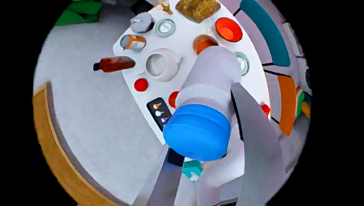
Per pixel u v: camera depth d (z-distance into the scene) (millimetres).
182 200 437
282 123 291
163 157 63
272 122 819
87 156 203
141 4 926
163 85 437
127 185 270
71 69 228
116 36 550
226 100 51
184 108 52
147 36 385
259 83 282
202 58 84
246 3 139
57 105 140
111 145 327
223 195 649
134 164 372
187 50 355
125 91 509
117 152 335
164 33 349
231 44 284
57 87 146
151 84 456
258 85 287
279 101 694
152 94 471
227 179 139
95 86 352
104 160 262
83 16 170
